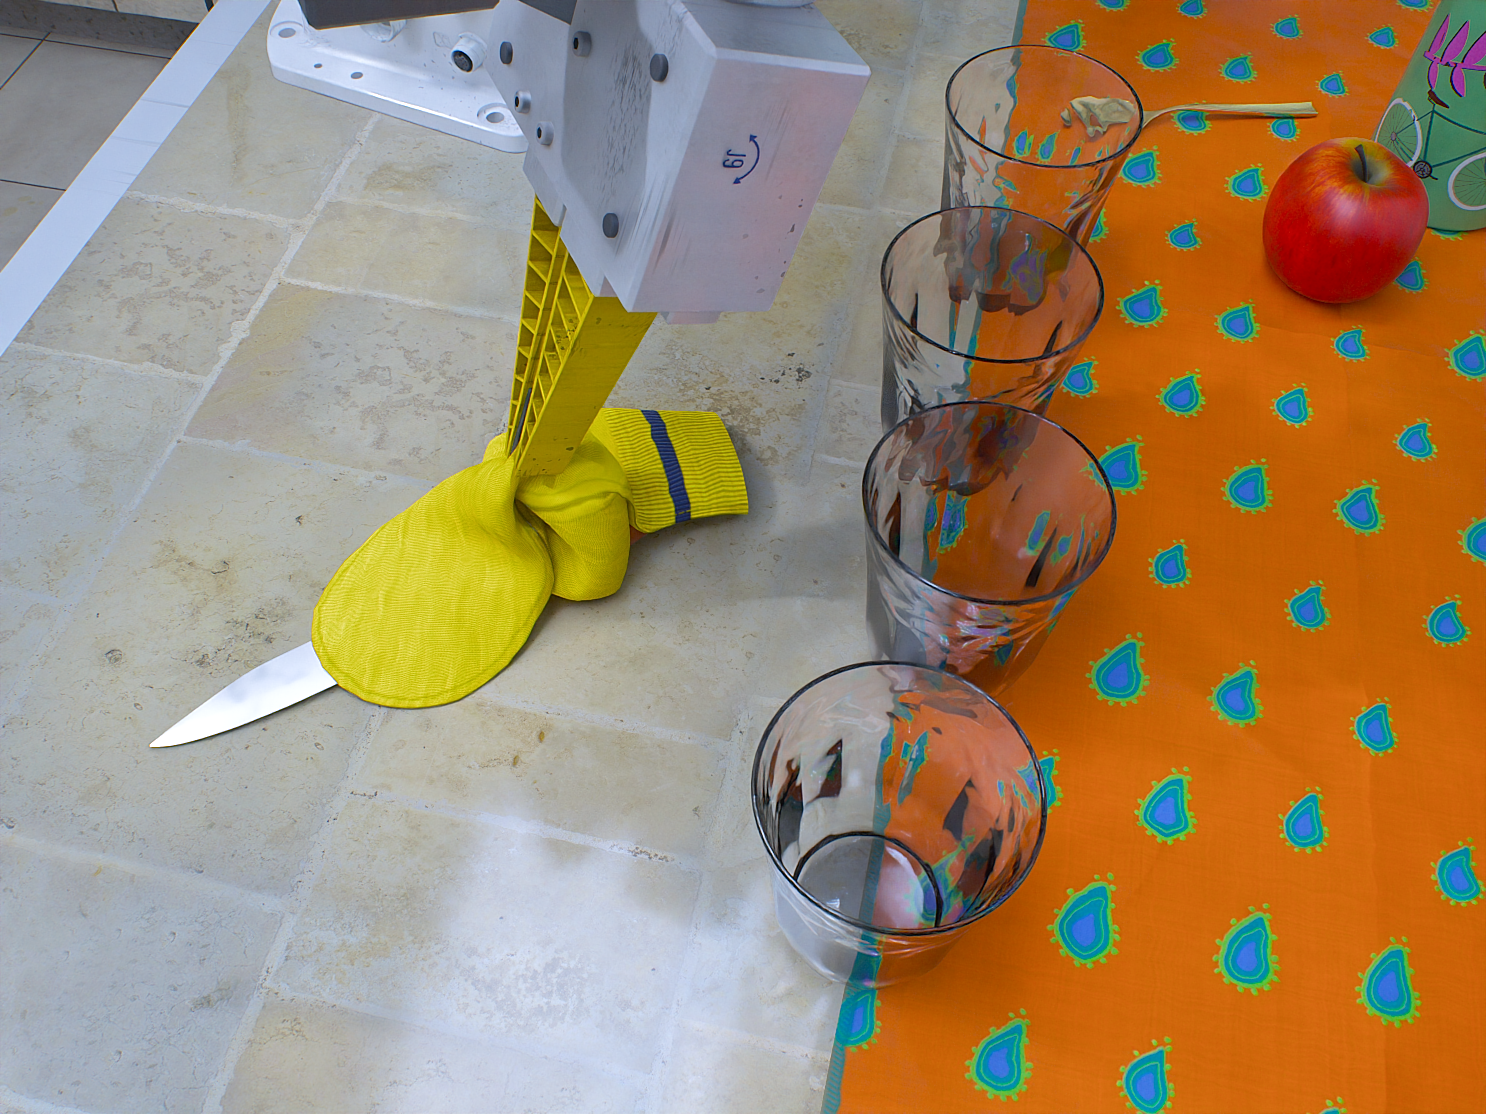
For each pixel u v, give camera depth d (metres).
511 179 0.606
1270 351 0.553
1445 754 0.445
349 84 0.629
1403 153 0.584
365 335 0.547
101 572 0.476
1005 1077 0.381
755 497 0.502
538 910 0.407
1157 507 0.503
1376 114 0.649
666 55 0.285
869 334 0.554
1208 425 0.528
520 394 0.411
